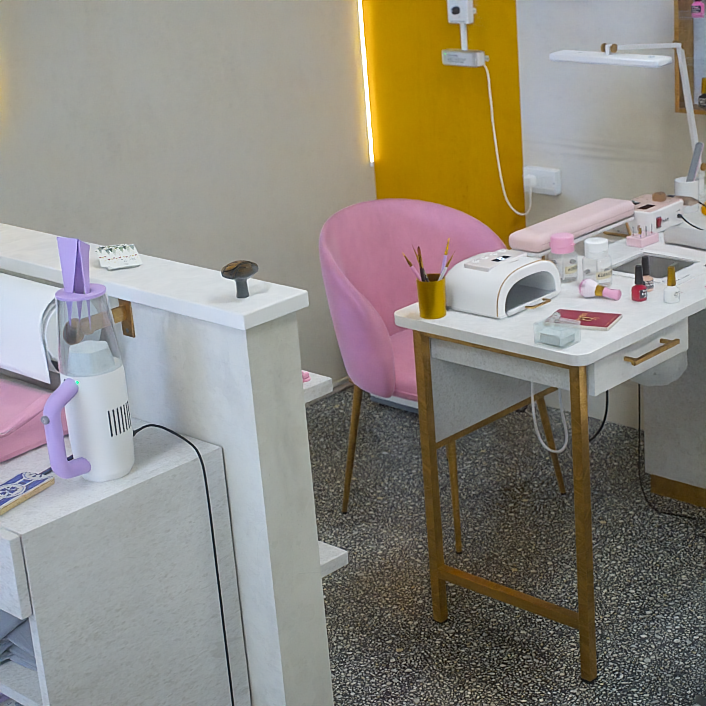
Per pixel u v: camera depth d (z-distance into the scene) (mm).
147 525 2324
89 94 4318
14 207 4213
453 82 4813
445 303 3408
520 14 4559
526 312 3396
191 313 2338
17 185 4207
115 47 4352
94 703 2313
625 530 4080
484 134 4786
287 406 2372
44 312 2413
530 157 4686
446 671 3502
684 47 4020
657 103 4319
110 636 2312
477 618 3712
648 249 3766
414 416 4934
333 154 5018
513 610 3734
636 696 3348
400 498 4373
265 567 2419
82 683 2290
